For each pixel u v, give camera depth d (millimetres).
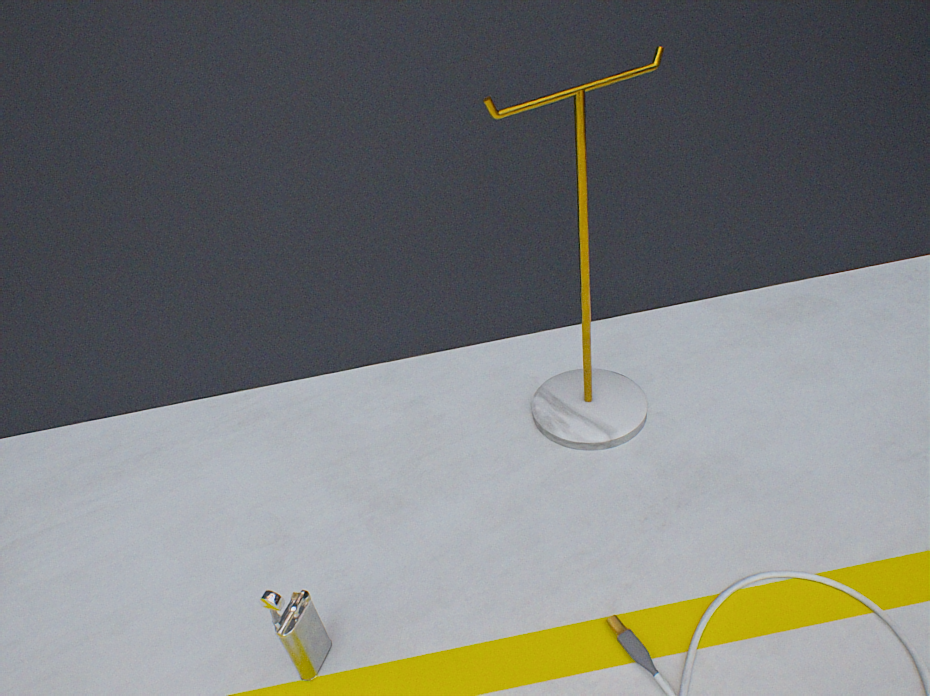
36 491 637
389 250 656
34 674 470
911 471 506
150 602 508
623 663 415
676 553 476
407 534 527
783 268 738
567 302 723
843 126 649
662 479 536
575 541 498
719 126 631
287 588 500
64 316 648
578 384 630
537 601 461
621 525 504
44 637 495
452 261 674
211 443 659
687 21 571
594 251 690
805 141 652
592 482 544
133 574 534
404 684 425
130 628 491
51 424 719
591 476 550
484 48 561
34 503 623
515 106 425
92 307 646
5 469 673
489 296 704
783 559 460
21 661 481
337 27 535
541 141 614
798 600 433
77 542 572
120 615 502
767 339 668
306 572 510
